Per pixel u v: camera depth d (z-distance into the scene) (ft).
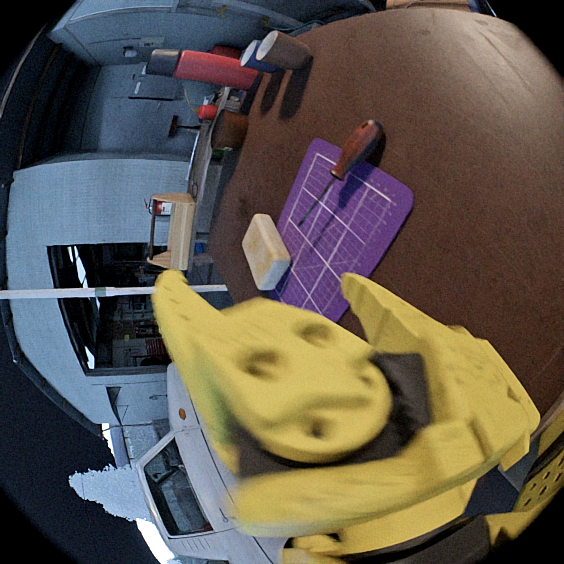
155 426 15.049
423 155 0.535
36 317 7.113
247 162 1.523
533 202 0.283
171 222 4.779
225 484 4.286
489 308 0.413
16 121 2.385
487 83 0.273
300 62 0.867
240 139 1.563
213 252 2.169
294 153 1.063
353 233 0.784
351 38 0.629
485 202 0.403
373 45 0.555
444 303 0.526
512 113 0.251
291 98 1.056
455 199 0.477
